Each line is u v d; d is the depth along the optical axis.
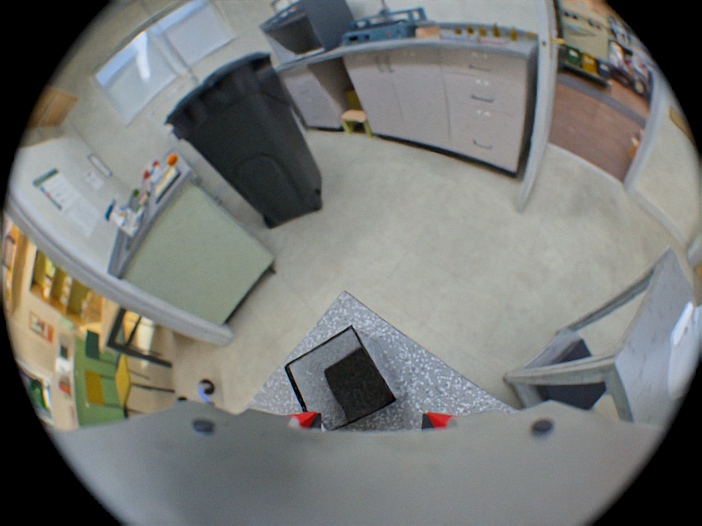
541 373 0.438
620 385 0.137
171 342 1.592
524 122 0.899
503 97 0.825
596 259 0.821
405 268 1.236
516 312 0.916
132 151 1.413
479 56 0.710
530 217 1.106
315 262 1.458
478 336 0.936
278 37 1.420
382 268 1.282
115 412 1.131
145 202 0.948
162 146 1.678
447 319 1.029
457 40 0.708
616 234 0.796
